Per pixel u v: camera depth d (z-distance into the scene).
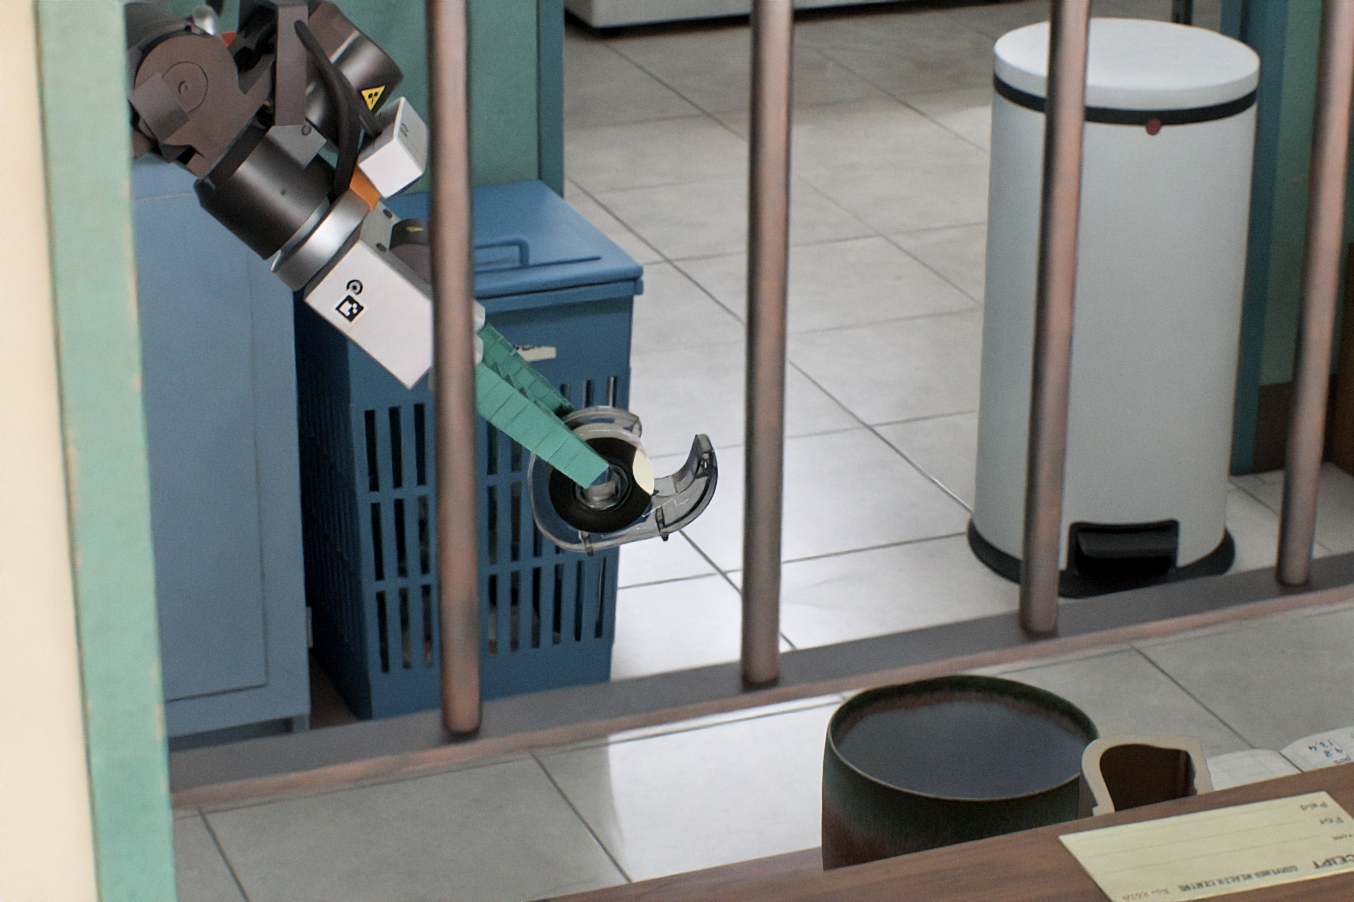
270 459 3.464
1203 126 3.891
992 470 4.161
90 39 0.756
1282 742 3.702
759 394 0.899
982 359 4.165
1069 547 4.100
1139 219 3.918
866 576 4.142
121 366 0.790
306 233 1.554
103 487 0.800
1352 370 4.426
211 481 3.444
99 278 0.779
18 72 0.758
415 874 3.407
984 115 6.175
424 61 3.782
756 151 0.873
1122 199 3.909
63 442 0.794
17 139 0.764
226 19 3.669
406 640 3.664
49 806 0.833
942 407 4.710
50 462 0.798
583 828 3.506
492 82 3.825
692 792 3.587
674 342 4.963
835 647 0.956
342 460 3.574
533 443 1.587
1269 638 3.968
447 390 0.861
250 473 3.458
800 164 5.857
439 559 0.884
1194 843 1.415
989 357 4.126
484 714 0.913
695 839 3.485
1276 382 4.436
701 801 3.567
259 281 3.384
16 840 0.833
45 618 0.813
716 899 1.371
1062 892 1.377
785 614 4.032
